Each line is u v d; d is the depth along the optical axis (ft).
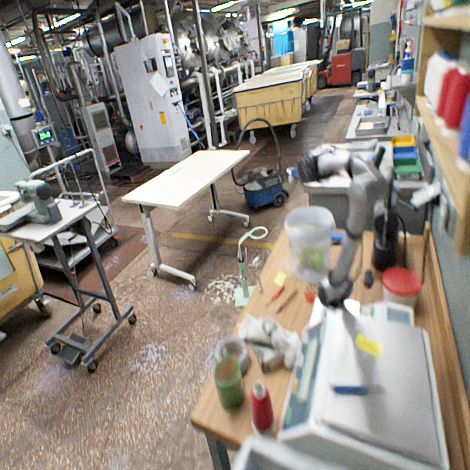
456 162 1.756
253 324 3.250
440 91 2.326
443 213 2.501
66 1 21.631
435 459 1.714
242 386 2.708
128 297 8.966
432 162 4.106
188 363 6.566
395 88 5.688
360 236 2.485
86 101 20.917
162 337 7.355
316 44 36.028
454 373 2.382
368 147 5.722
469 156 1.596
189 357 6.696
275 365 2.940
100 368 6.917
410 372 2.159
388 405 2.002
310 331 2.934
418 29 6.470
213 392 2.853
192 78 19.763
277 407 2.620
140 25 19.230
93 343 7.636
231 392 2.567
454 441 2.173
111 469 5.063
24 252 7.892
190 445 5.142
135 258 10.822
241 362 2.892
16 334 8.521
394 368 2.206
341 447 1.969
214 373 2.648
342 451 1.981
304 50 65.216
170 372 6.460
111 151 20.624
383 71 16.211
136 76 17.855
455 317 2.670
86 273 10.355
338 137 18.436
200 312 7.836
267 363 2.898
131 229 12.670
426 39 3.115
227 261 9.552
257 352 3.121
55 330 8.342
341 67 33.345
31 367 7.353
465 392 2.235
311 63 26.168
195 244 10.840
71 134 29.766
